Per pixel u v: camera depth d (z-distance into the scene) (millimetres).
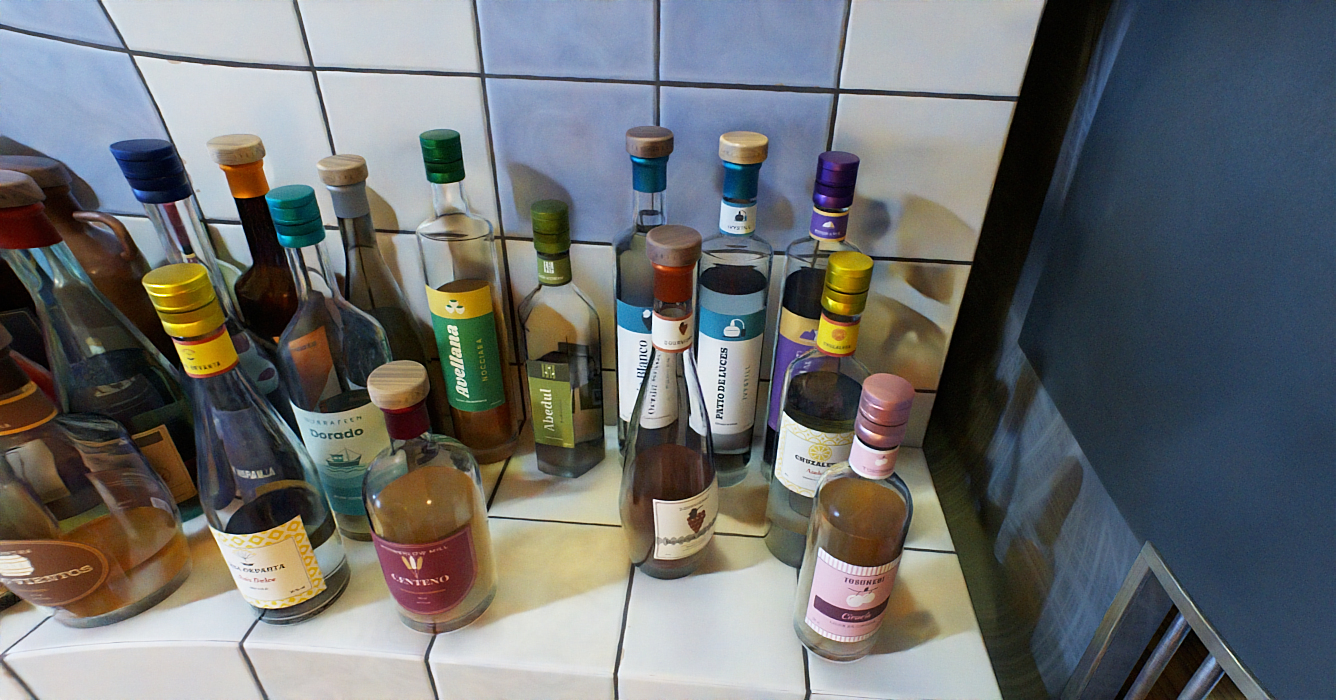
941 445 909
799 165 626
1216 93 448
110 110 651
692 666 559
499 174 653
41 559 530
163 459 631
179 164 521
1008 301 729
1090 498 551
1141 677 490
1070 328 597
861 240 660
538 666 557
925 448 975
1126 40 545
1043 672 609
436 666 565
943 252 660
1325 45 393
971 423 810
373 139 644
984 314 791
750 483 731
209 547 647
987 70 572
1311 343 372
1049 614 604
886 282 682
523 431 791
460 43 593
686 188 646
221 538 525
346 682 588
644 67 592
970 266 666
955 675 558
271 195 505
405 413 485
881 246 662
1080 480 567
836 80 585
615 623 590
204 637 573
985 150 607
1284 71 408
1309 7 406
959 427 848
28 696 604
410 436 497
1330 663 368
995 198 780
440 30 588
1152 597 486
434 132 589
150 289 436
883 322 706
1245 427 403
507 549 652
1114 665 528
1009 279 729
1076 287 591
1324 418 364
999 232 763
